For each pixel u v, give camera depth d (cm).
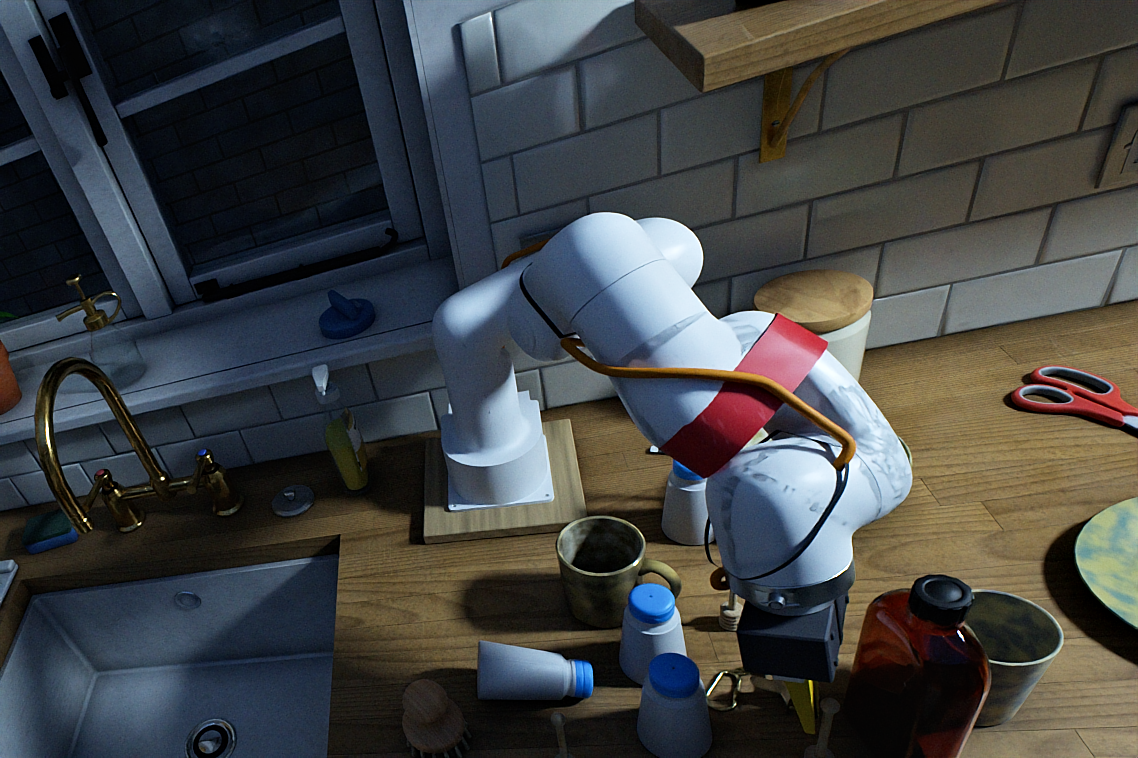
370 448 120.0
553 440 104.1
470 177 91.2
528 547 94.9
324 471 120.1
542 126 85.6
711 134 83.5
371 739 84.1
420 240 116.7
